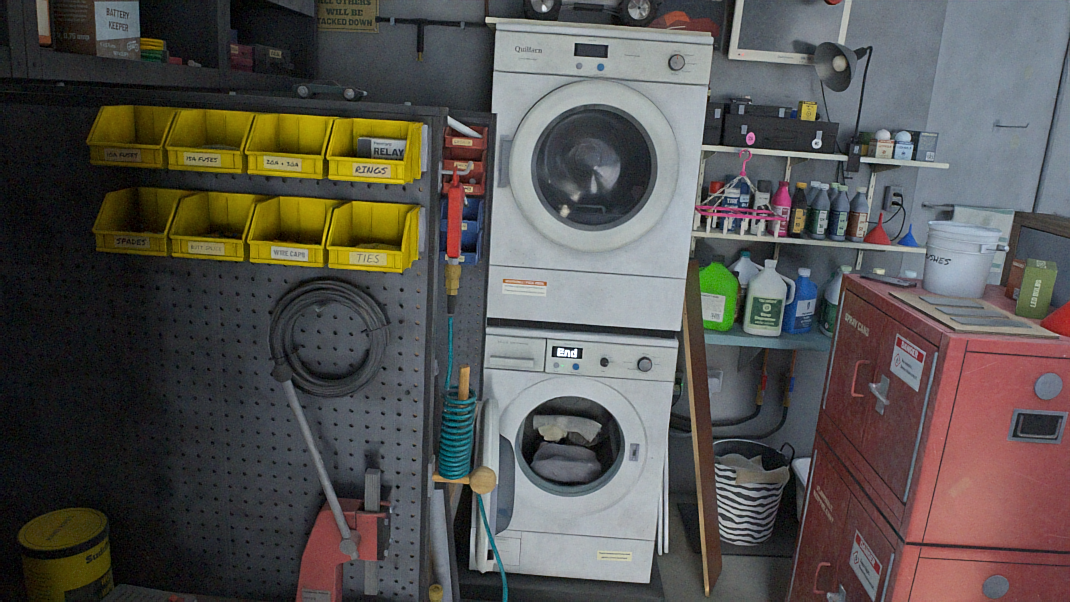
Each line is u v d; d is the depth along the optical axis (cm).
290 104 107.8
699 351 288.0
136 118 107.8
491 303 259.1
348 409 119.3
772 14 299.6
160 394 119.9
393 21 318.4
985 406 170.9
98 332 117.6
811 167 331.5
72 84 169.6
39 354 118.9
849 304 225.7
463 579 281.9
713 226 306.2
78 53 132.7
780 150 305.6
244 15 243.0
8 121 109.8
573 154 299.8
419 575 126.4
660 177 241.3
